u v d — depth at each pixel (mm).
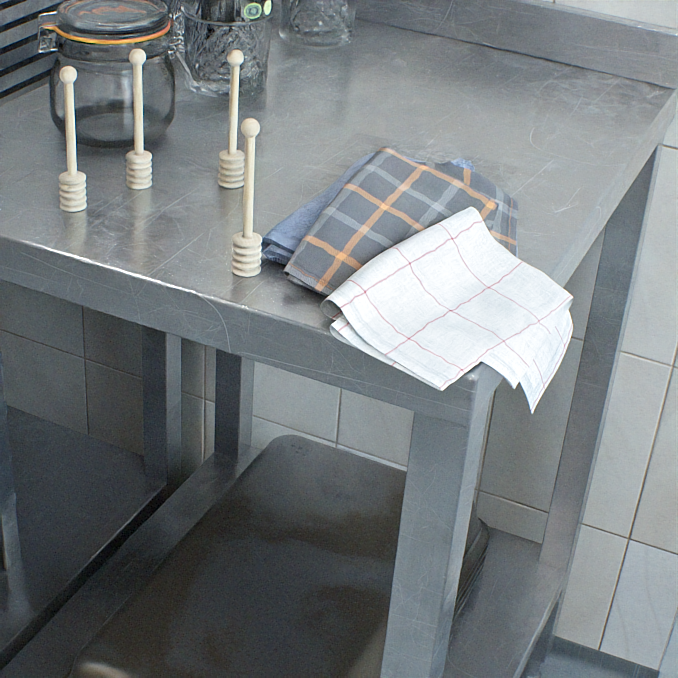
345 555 1406
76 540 1659
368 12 1371
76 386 1919
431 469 829
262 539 1419
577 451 1482
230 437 1715
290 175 994
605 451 1561
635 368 1489
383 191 872
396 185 881
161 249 869
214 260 861
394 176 887
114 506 1727
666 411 1497
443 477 828
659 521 1573
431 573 871
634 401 1510
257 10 1099
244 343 822
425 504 845
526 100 1191
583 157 1076
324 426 1739
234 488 1490
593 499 1602
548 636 1635
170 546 1560
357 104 1145
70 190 900
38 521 1685
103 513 1712
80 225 893
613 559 1631
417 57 1279
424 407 783
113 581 1496
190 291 823
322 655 1262
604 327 1391
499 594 1527
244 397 1687
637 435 1530
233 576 1361
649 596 1634
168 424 1734
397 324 787
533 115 1157
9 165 976
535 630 1476
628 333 1471
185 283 830
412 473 837
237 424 1698
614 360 1407
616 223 1328
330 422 1731
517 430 1604
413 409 787
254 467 1529
